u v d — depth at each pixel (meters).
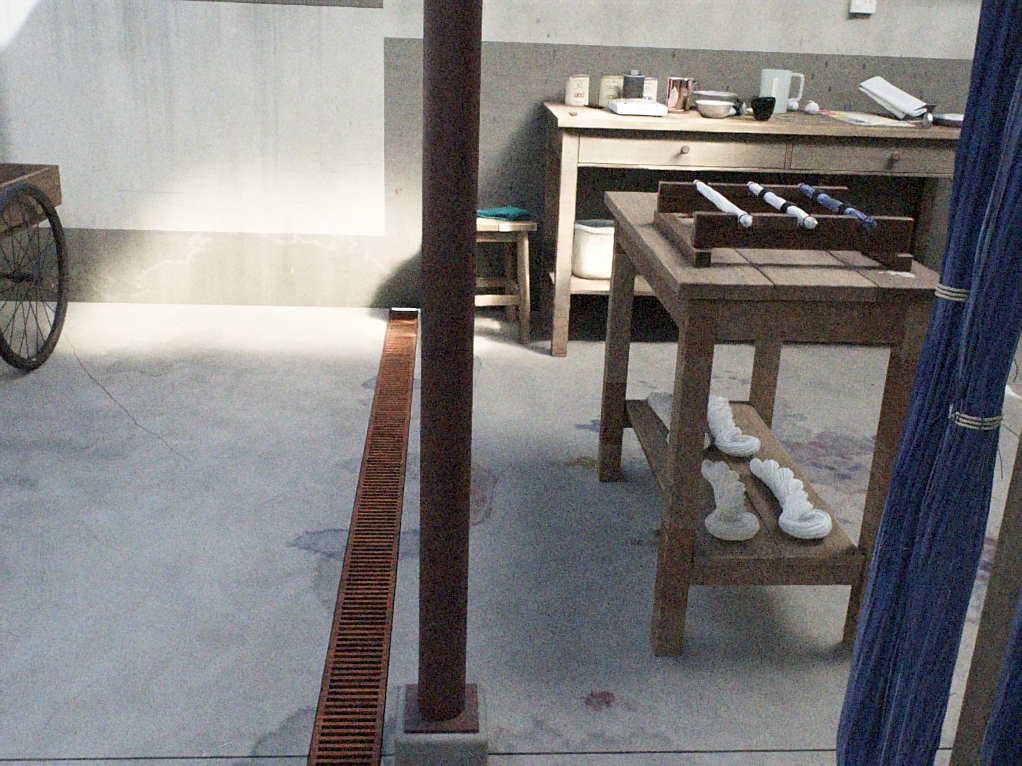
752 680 2.002
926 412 0.641
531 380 3.539
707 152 3.565
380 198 4.134
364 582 2.282
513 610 2.199
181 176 4.057
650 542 2.502
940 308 0.630
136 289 4.195
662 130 3.531
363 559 2.375
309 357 3.674
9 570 2.271
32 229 4.088
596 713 1.891
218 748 1.765
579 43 3.984
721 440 2.436
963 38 4.070
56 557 2.330
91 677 1.932
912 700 0.665
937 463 0.618
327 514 2.572
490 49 3.971
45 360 3.509
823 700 1.952
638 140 3.536
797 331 1.853
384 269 4.232
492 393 3.408
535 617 2.178
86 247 4.126
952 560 0.629
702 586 2.320
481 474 2.823
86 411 3.132
